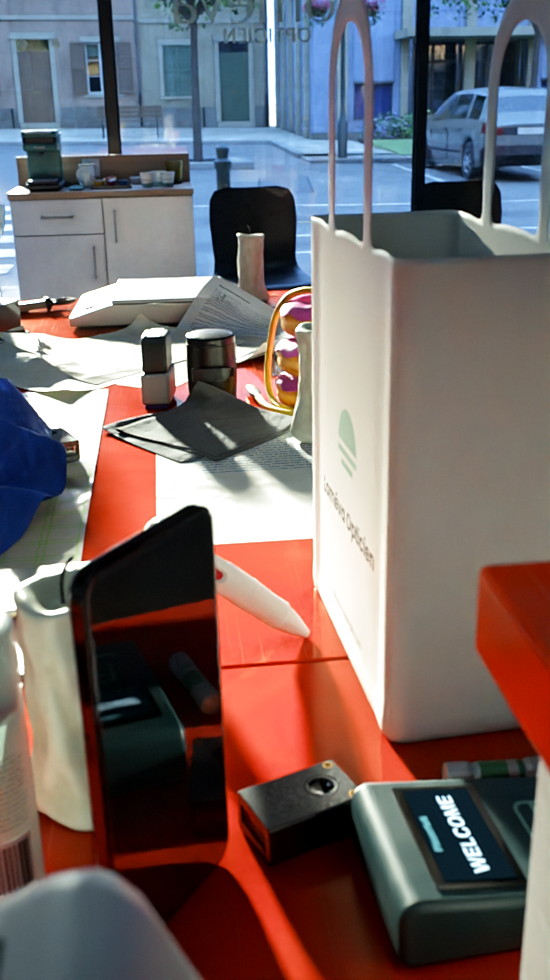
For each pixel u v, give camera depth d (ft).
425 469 1.557
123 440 3.341
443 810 1.412
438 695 1.713
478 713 1.736
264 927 1.352
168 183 14.607
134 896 0.599
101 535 2.602
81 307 5.199
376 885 1.353
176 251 14.716
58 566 2.354
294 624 2.045
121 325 5.105
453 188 16.112
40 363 4.146
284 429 3.382
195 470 3.050
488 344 1.506
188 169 15.612
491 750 1.710
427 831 1.365
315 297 2.042
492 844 1.352
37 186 14.322
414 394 1.510
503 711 1.744
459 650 1.687
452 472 1.571
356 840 1.453
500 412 1.548
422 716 1.718
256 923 1.359
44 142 14.181
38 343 4.391
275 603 2.022
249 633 2.105
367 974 1.276
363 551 1.806
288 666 1.978
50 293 14.719
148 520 2.691
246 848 1.496
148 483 2.955
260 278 5.555
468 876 1.289
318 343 2.059
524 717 0.880
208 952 1.314
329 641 2.067
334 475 2.004
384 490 1.620
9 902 0.588
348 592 1.959
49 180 14.434
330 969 1.284
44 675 1.460
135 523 2.673
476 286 1.472
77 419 3.561
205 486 2.920
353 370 1.775
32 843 1.333
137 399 3.807
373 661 1.799
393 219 2.063
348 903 1.390
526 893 1.276
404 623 1.647
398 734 1.722
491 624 0.958
